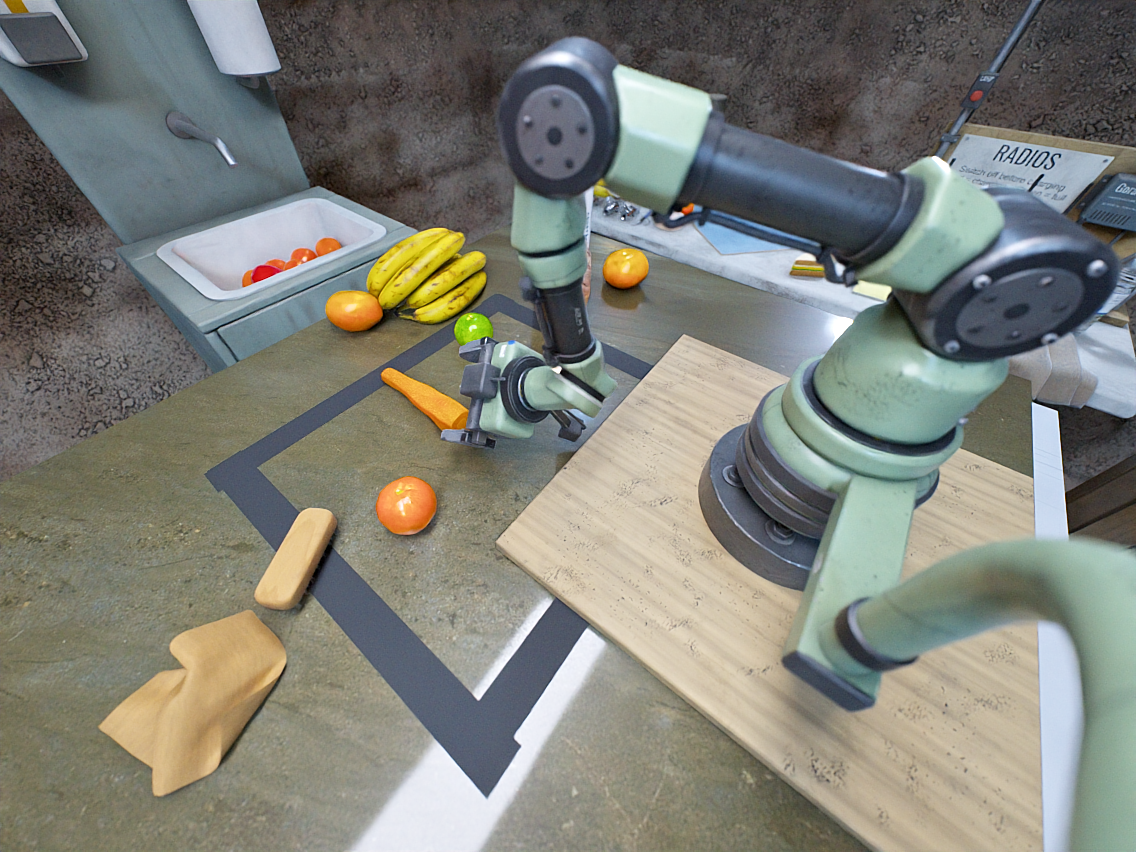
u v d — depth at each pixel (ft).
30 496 1.537
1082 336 3.060
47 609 1.273
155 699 1.064
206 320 2.242
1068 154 3.362
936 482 1.057
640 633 1.186
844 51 5.203
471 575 1.352
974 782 0.976
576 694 1.135
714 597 1.255
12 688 1.135
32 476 1.596
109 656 1.189
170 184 2.855
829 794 0.960
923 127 5.134
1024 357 2.845
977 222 0.670
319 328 2.243
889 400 0.883
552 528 1.403
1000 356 0.773
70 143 2.443
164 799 0.988
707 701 1.079
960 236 0.670
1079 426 5.053
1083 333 3.085
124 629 1.237
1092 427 5.006
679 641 1.173
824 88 5.476
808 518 1.128
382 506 1.350
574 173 0.724
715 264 3.819
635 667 1.180
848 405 0.955
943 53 4.749
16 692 1.129
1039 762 1.001
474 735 1.073
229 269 3.073
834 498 1.025
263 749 1.052
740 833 0.957
